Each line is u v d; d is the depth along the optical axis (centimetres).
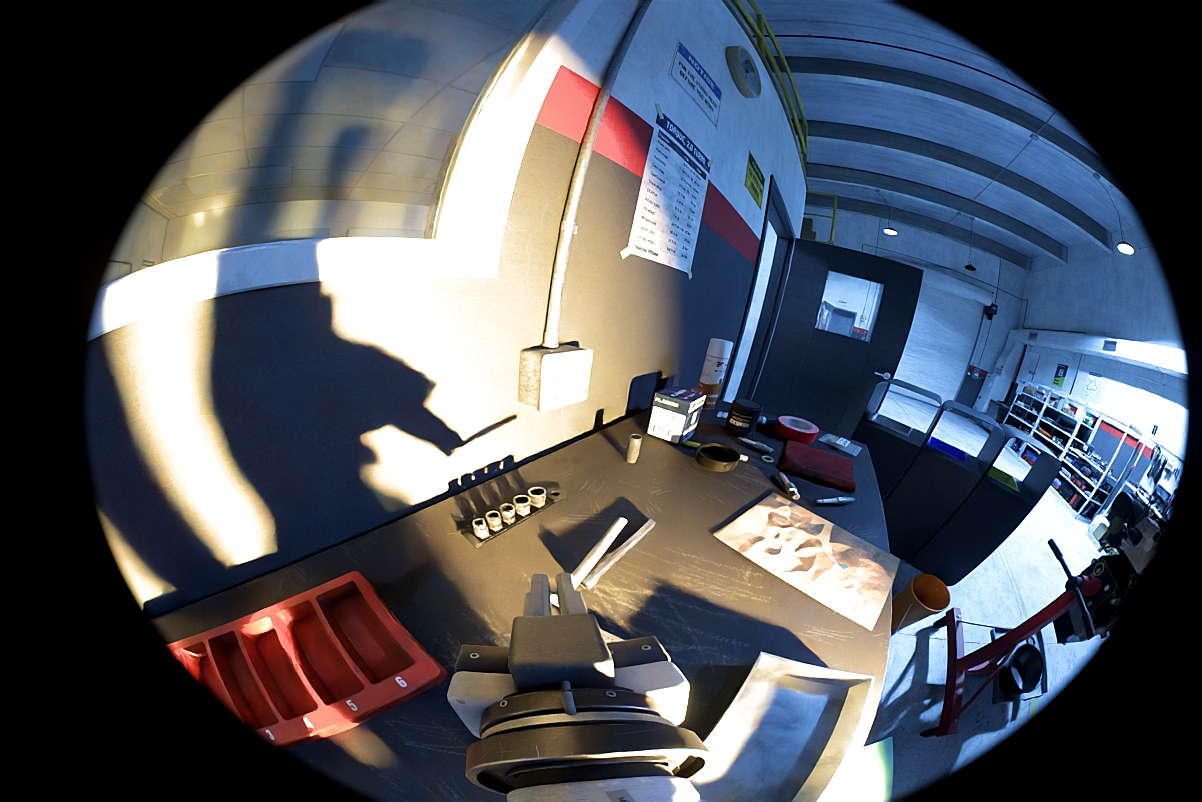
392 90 42.3
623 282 55.5
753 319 273.4
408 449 32.3
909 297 167.6
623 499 44.8
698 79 35.9
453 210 27.4
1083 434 137.0
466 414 38.7
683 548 35.9
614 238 47.7
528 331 42.4
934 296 520.9
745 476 55.2
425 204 284.2
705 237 75.5
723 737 9.7
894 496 126.5
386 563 23.7
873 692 11.1
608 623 23.6
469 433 40.2
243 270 9.2
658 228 56.4
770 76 59.7
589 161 34.1
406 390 29.9
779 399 247.2
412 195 238.0
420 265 24.6
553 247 38.7
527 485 44.5
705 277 85.8
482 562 28.5
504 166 24.9
